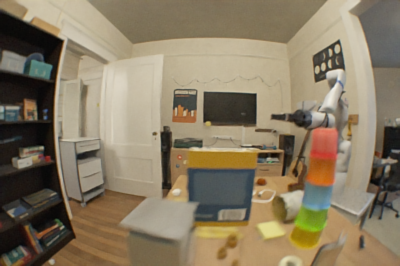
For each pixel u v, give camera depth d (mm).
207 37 2463
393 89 1671
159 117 1937
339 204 556
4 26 338
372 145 871
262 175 2073
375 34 1072
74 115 2522
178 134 2657
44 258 578
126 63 1938
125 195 2052
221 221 454
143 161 2024
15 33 465
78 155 1852
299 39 1892
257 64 2443
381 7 583
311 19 1450
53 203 847
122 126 2024
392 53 1186
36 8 594
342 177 649
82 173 1550
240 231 430
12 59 448
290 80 2400
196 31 2268
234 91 2519
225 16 1818
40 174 937
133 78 1952
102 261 826
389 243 501
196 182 447
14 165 592
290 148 2174
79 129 2579
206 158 440
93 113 2790
